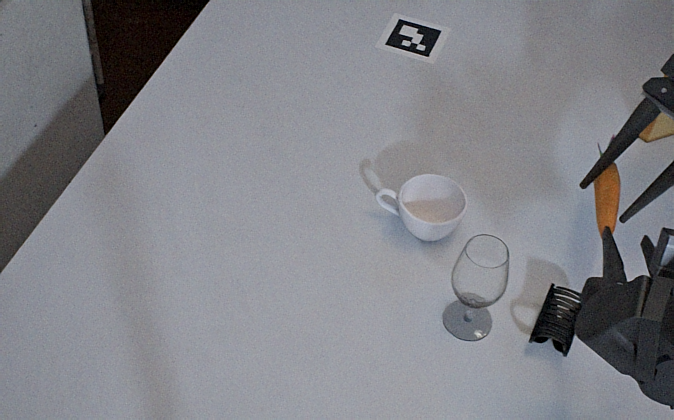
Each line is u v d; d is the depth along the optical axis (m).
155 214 1.229
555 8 1.564
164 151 1.305
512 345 1.120
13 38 1.408
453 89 1.418
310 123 1.355
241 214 1.236
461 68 1.451
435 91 1.413
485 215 1.254
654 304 0.758
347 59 1.453
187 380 1.068
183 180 1.271
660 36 1.527
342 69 1.437
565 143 1.352
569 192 1.288
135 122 1.340
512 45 1.494
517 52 1.483
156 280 1.159
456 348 1.113
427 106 1.390
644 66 1.474
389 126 1.359
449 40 1.495
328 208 1.249
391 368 1.091
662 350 0.771
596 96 1.422
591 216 1.261
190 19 2.732
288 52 1.458
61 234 1.200
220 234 1.212
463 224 1.242
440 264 1.196
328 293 1.158
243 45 1.464
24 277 1.153
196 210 1.237
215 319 1.125
